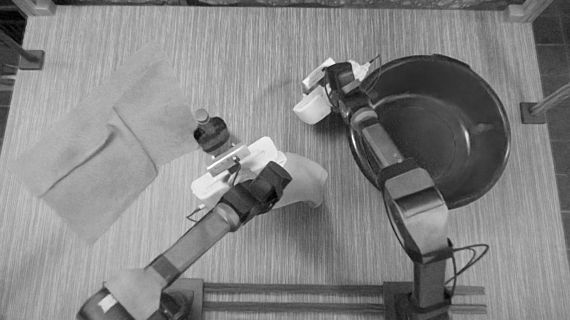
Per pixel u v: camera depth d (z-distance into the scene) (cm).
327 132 115.2
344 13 124.8
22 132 115.0
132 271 63.0
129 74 119.4
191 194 110.7
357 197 110.6
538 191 111.2
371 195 110.8
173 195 110.7
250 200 74.6
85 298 104.0
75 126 115.4
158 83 118.7
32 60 119.2
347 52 121.5
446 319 86.8
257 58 121.0
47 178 111.2
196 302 101.3
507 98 118.0
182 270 65.9
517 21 123.7
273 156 88.0
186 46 121.9
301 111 103.5
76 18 124.2
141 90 117.9
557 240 107.9
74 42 122.2
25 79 119.1
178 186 111.3
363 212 109.6
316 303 101.9
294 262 106.3
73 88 118.4
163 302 87.6
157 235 108.0
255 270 105.8
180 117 116.1
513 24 124.1
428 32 123.3
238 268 105.9
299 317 103.0
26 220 108.9
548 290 104.7
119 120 113.6
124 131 113.0
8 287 104.6
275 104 117.3
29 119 116.0
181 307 91.7
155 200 110.3
